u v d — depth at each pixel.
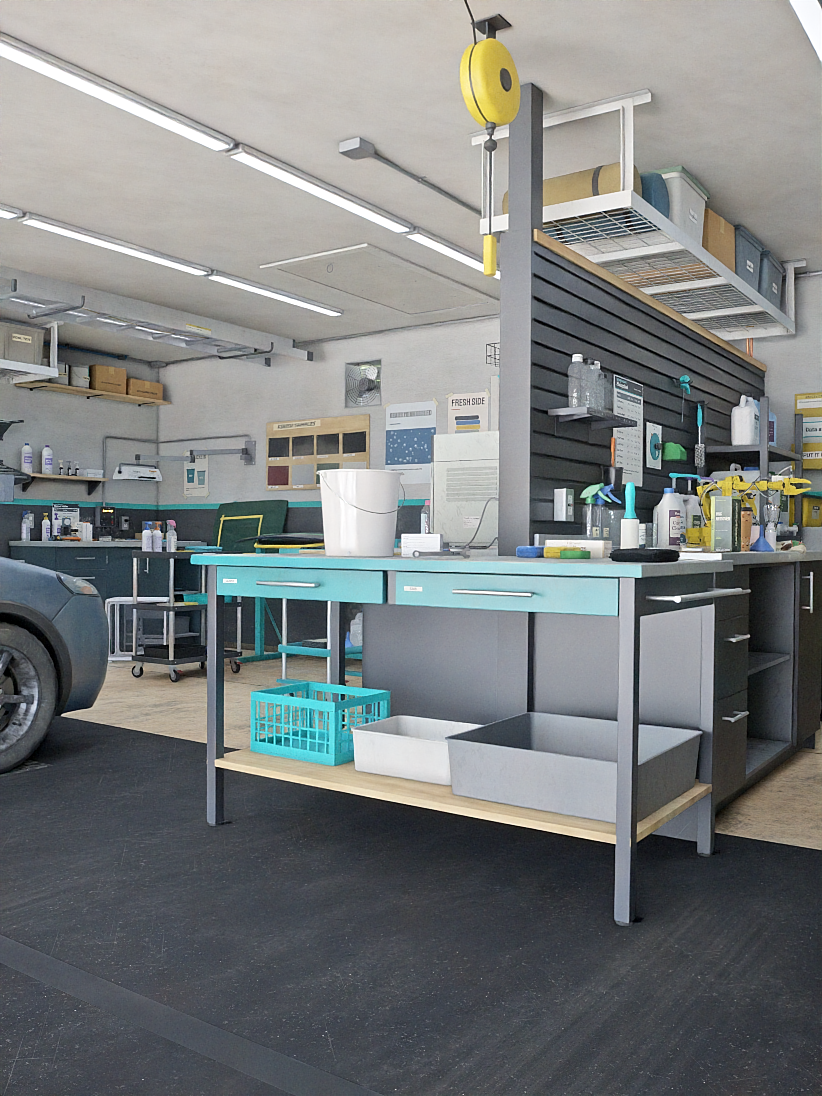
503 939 2.241
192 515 8.527
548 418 3.385
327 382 7.656
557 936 2.259
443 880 2.635
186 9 2.837
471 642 3.447
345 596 2.802
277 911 2.400
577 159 3.971
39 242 5.133
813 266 5.449
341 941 2.222
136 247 5.185
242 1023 1.830
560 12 2.842
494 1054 1.726
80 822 3.128
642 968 2.084
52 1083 1.605
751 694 4.074
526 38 2.999
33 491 7.725
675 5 2.788
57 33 2.968
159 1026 1.811
